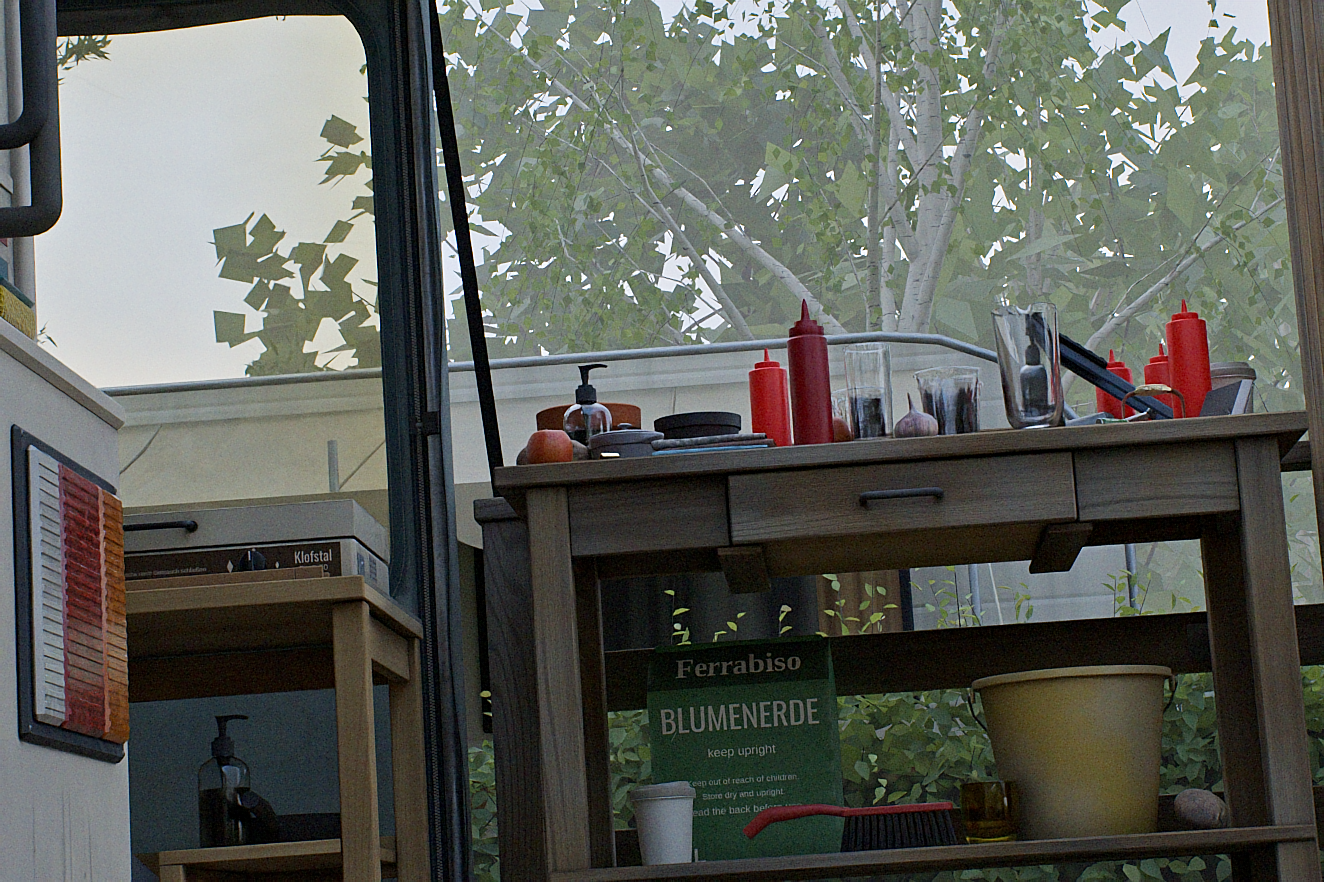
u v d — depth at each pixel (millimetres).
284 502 8145
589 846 4292
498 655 4843
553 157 24392
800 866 4224
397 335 4958
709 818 4576
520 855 4791
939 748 7068
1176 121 38473
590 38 48005
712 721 4598
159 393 10023
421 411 4933
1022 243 38658
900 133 27001
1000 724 4430
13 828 1999
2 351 2053
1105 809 4363
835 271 39758
